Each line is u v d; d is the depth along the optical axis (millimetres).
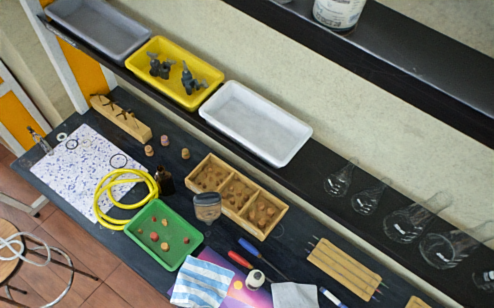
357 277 1004
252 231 1039
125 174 1134
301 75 701
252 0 438
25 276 1823
